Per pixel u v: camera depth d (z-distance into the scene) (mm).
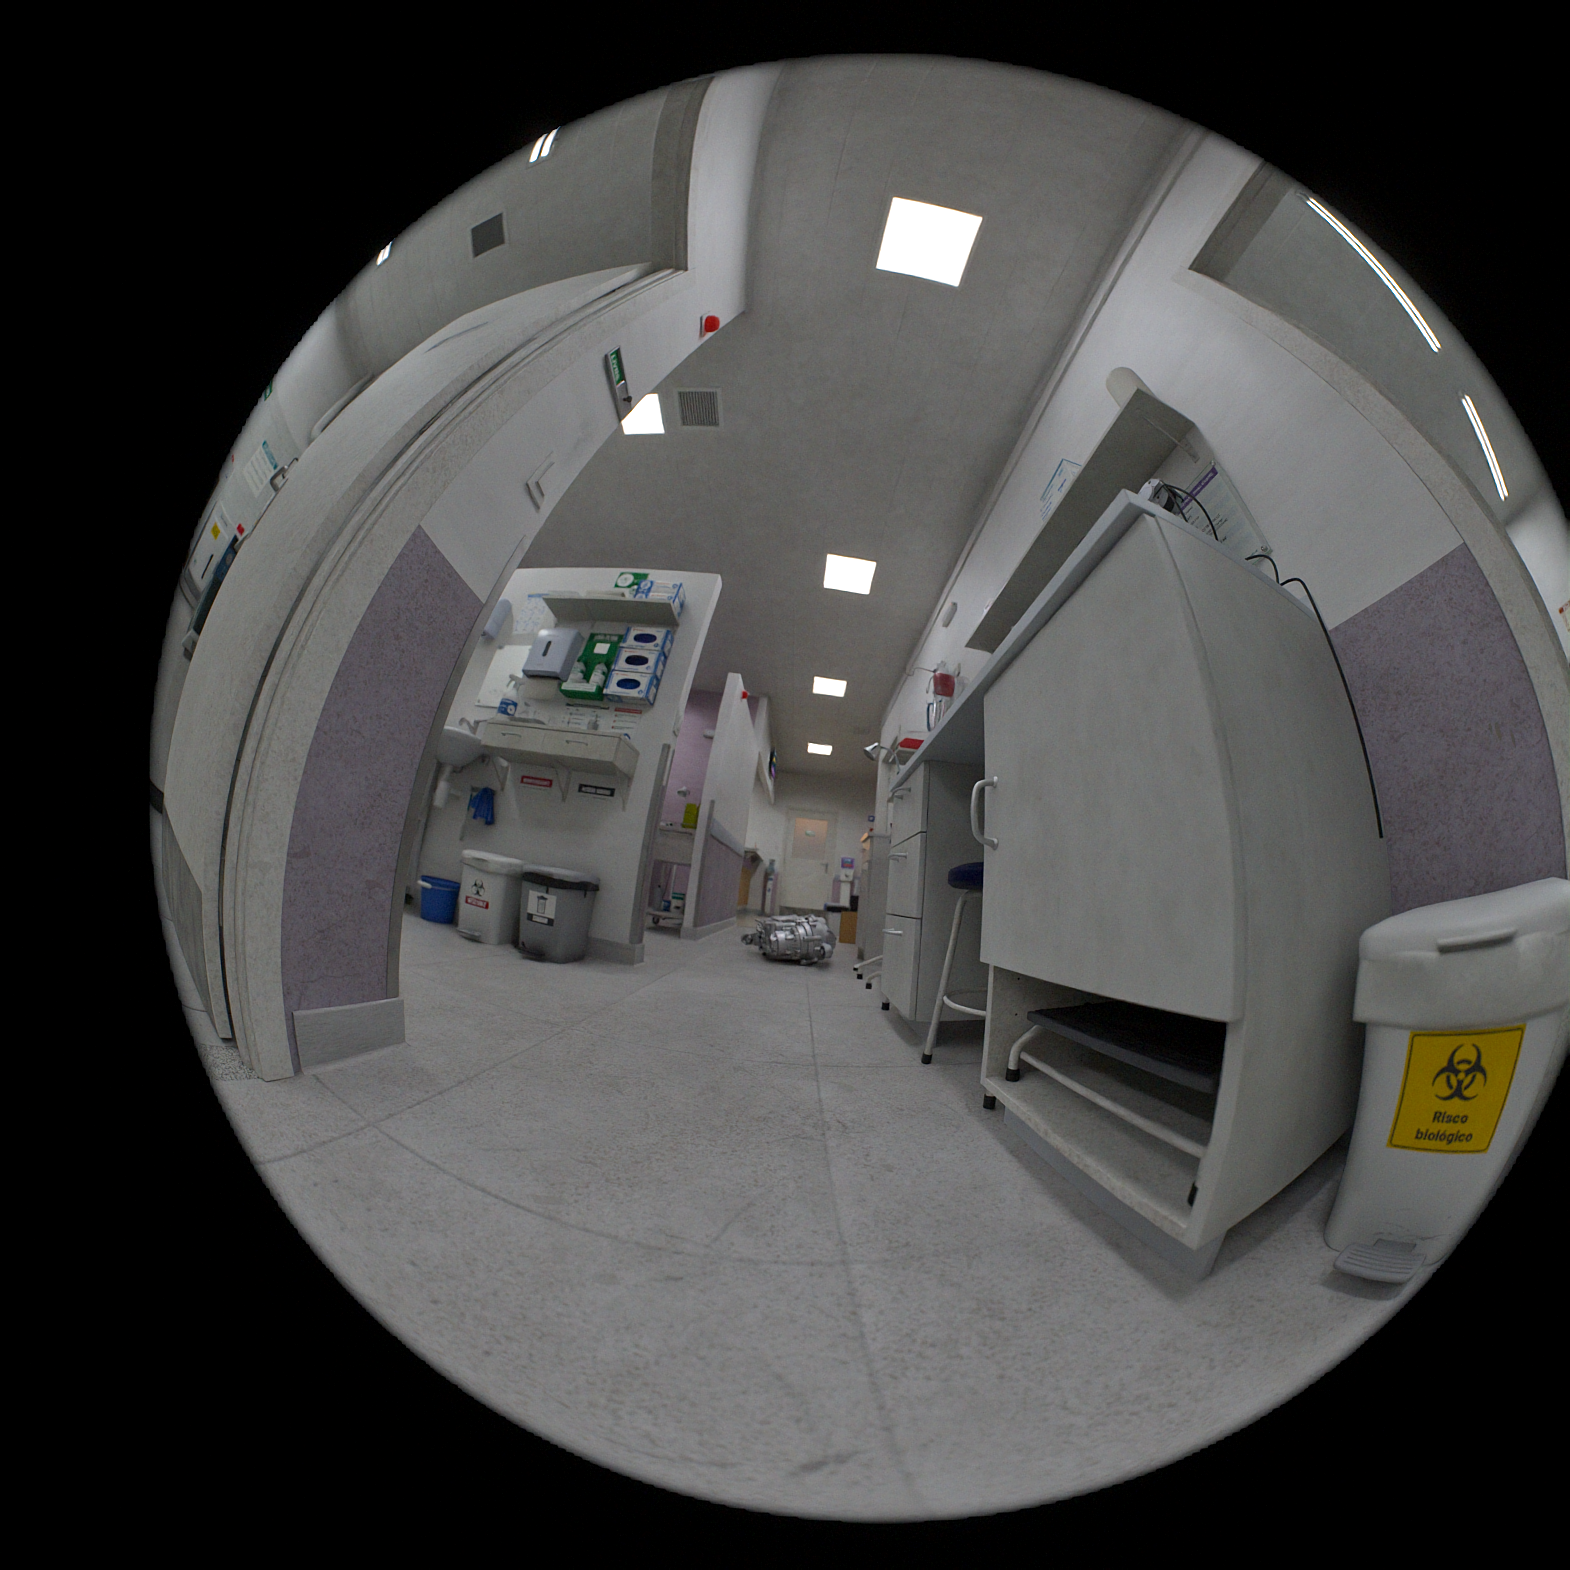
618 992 1106
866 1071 821
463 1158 220
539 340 378
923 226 747
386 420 235
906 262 925
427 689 452
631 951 1530
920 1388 105
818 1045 967
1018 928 565
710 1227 282
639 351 674
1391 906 317
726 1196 343
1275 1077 214
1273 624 373
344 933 279
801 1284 223
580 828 1618
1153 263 546
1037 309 1067
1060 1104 480
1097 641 455
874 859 2661
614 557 2717
